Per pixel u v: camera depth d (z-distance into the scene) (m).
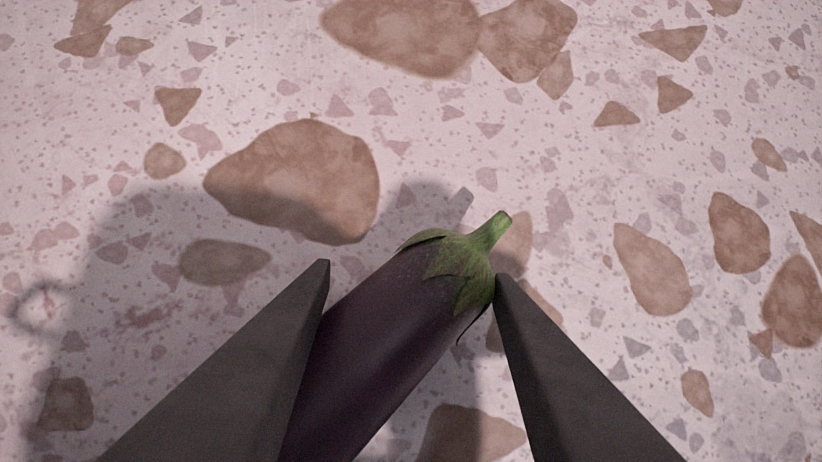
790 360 0.191
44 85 0.198
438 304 0.146
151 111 0.199
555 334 0.127
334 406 0.136
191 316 0.179
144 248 0.184
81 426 0.166
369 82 0.210
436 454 0.173
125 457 0.078
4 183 0.186
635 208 0.204
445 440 0.174
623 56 0.223
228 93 0.203
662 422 0.181
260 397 0.095
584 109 0.214
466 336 0.184
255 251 0.187
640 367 0.186
